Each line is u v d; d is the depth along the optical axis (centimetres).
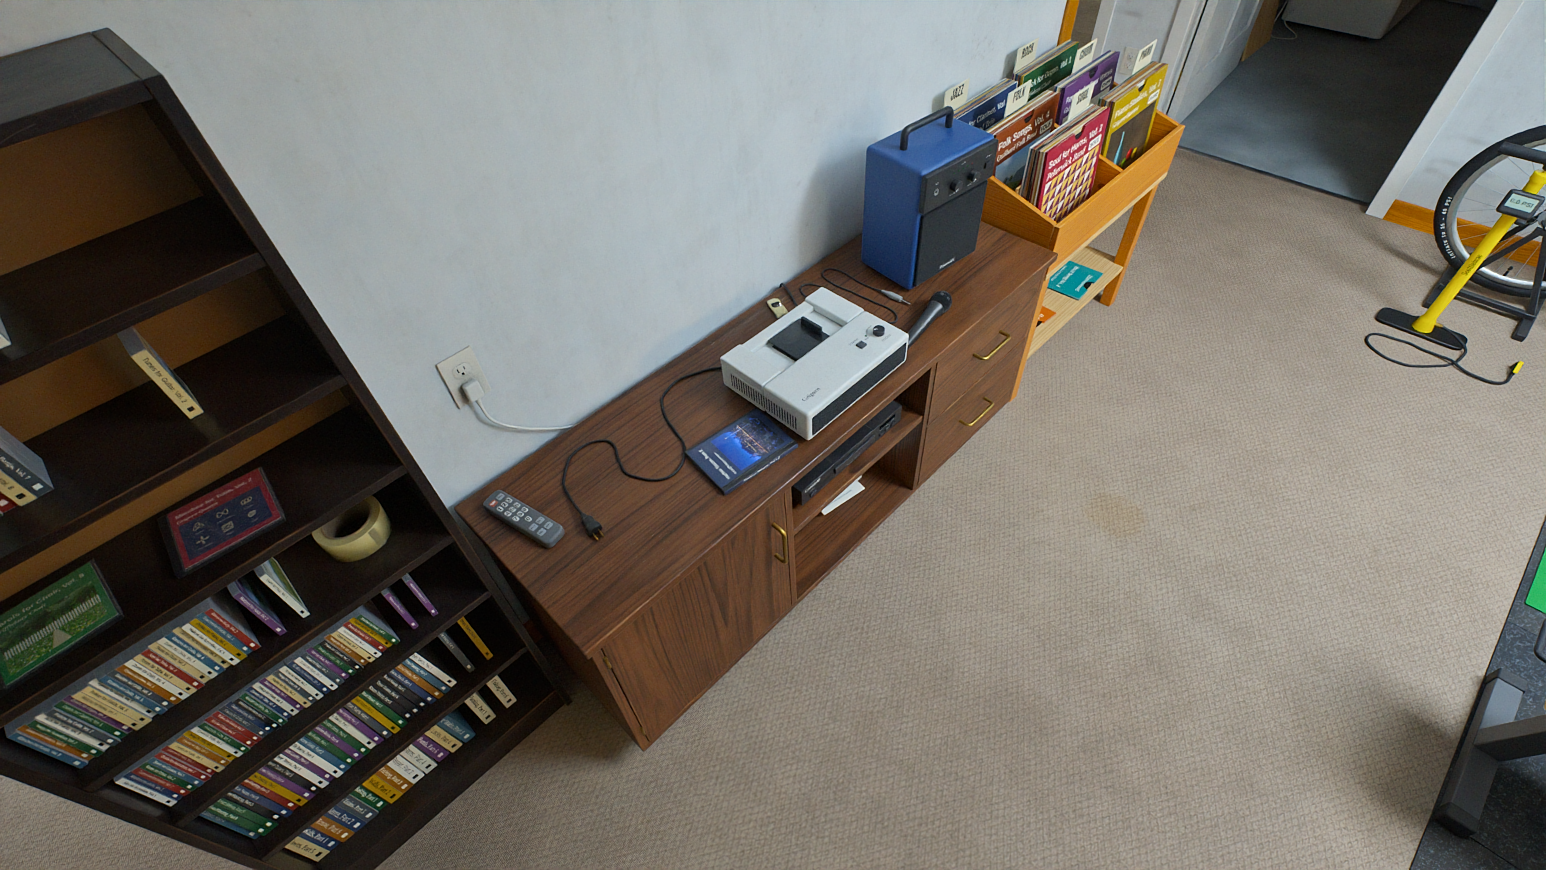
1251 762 163.8
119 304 77.0
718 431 154.1
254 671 110.2
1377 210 295.4
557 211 132.7
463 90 110.2
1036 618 189.7
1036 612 190.8
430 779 161.9
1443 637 180.2
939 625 190.0
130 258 82.9
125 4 80.1
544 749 174.7
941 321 175.5
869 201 176.3
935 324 174.9
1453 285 236.9
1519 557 193.3
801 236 188.7
